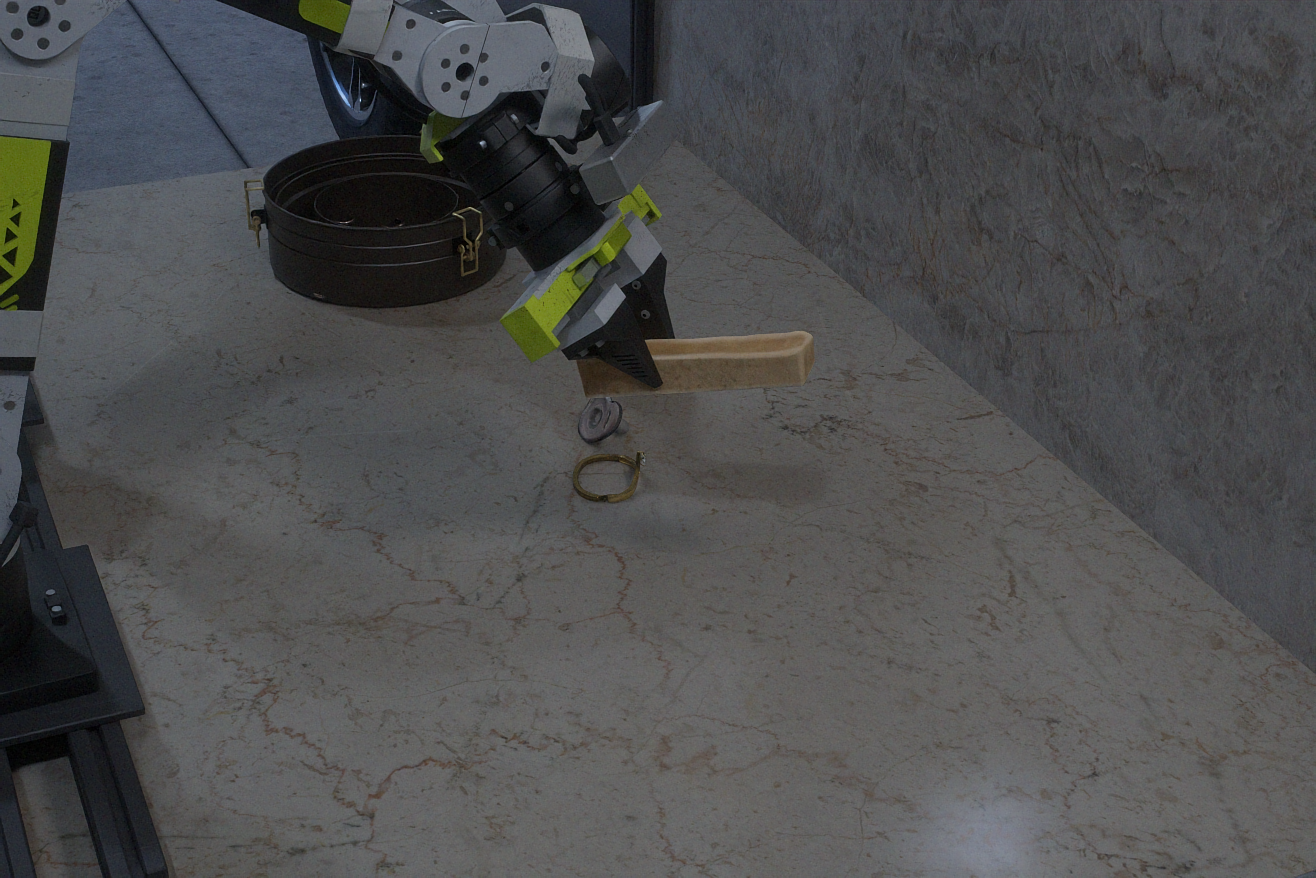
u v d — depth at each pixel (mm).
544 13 1195
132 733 1184
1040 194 1443
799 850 1105
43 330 1639
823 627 1292
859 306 1706
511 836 1111
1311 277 1193
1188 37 1257
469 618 1293
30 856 1047
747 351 1237
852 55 1663
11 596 1150
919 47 1561
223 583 1323
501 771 1160
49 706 1146
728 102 1904
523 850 1101
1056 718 1213
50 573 1238
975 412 1547
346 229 1647
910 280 1643
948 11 1512
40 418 1439
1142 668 1259
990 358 1549
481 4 1216
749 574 1344
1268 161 1209
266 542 1367
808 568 1352
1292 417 1232
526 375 1586
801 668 1253
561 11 1203
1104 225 1377
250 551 1357
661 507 1417
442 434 1501
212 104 4431
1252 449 1274
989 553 1372
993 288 1526
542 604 1309
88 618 1223
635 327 1237
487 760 1168
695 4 1933
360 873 1083
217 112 4389
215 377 1573
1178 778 1166
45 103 1040
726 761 1172
